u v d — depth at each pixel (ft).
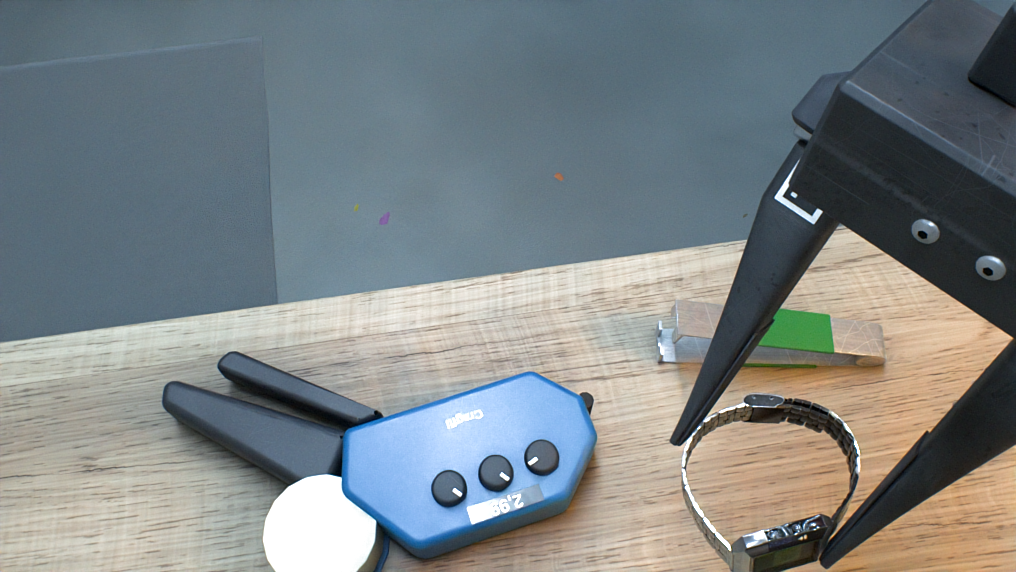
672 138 5.587
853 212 0.632
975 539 1.708
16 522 1.723
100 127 5.602
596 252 5.264
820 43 5.886
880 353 1.801
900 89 0.580
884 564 1.690
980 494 1.743
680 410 1.812
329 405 1.715
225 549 1.702
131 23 5.960
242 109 5.656
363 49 5.870
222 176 5.457
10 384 1.836
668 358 1.852
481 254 5.260
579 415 1.672
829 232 1.066
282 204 5.398
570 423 1.666
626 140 5.581
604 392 1.828
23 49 5.874
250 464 1.768
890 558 1.694
